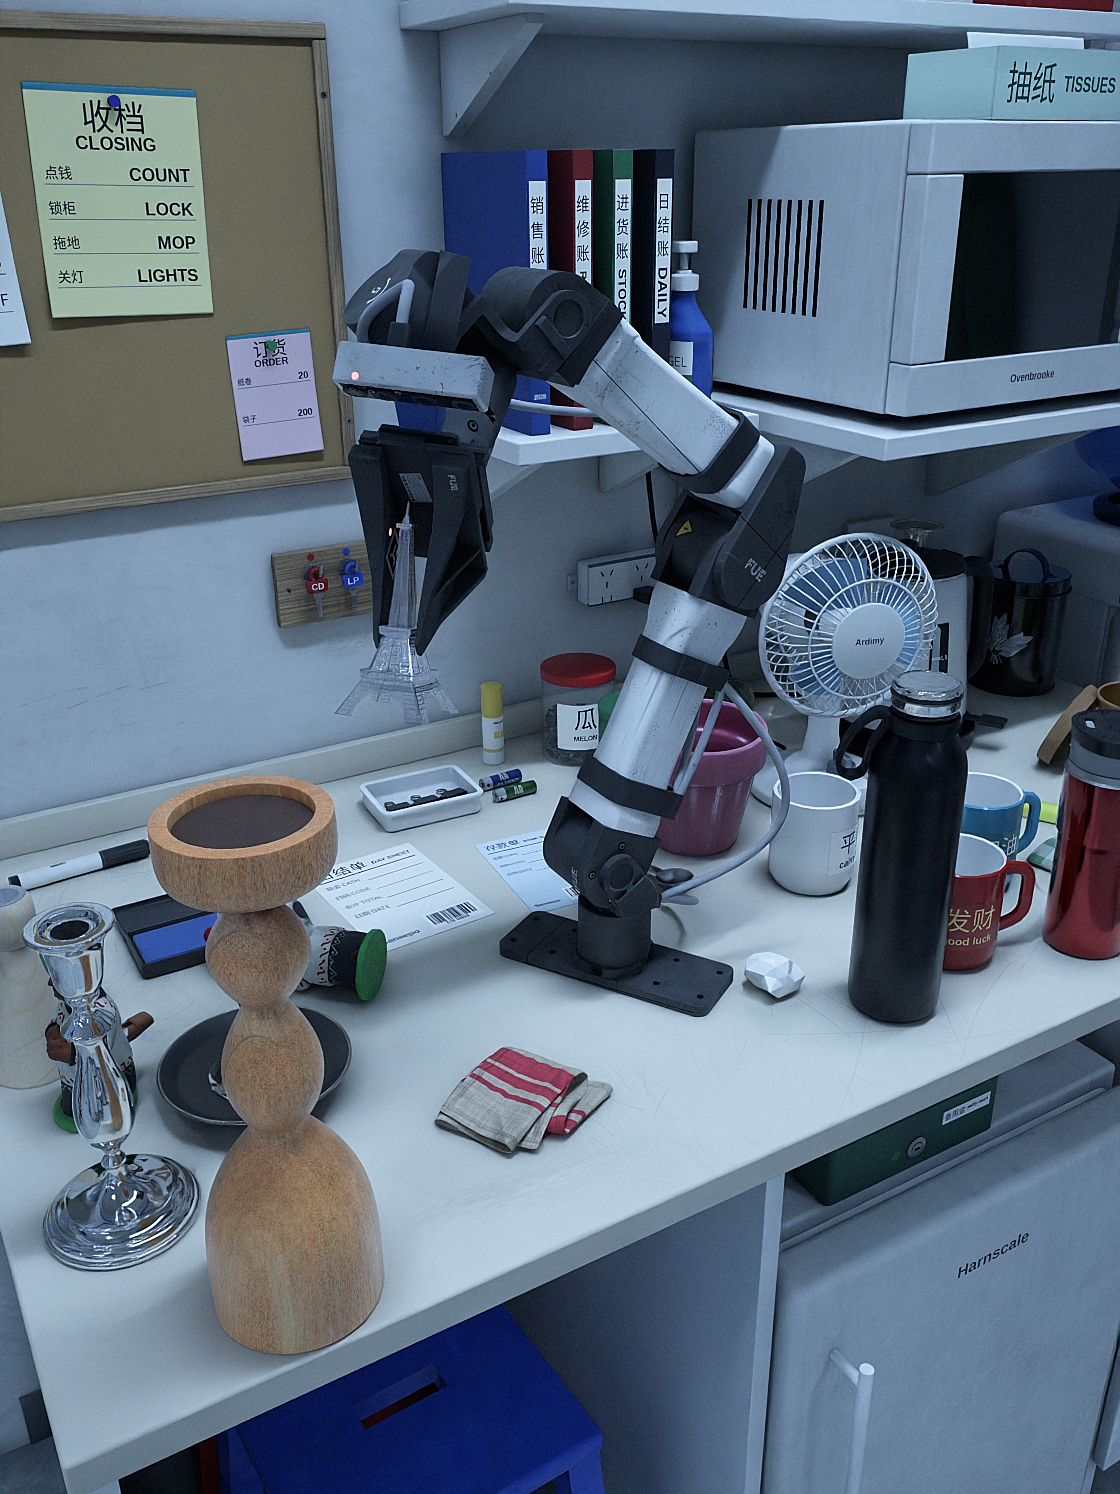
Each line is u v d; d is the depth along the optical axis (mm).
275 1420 1122
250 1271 740
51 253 1152
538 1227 852
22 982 969
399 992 1098
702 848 1301
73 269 1165
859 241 1232
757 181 1337
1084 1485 1498
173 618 1335
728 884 1256
